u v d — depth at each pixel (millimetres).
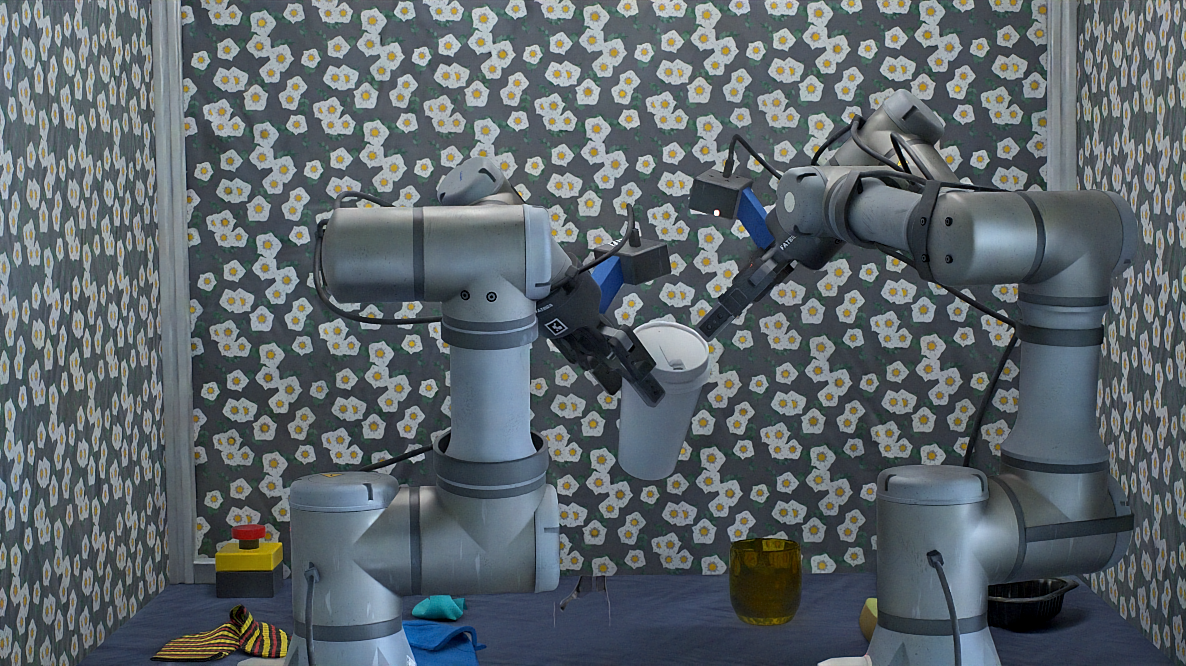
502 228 1499
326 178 2348
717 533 2371
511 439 1548
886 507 1558
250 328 2364
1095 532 1591
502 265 1496
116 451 2128
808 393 2355
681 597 2246
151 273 2294
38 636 1839
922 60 2321
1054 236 1542
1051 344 1576
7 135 1768
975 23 2317
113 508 2112
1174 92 1878
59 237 1926
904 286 2343
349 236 1487
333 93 2340
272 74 2339
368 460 2373
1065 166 2305
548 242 1500
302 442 2373
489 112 2337
